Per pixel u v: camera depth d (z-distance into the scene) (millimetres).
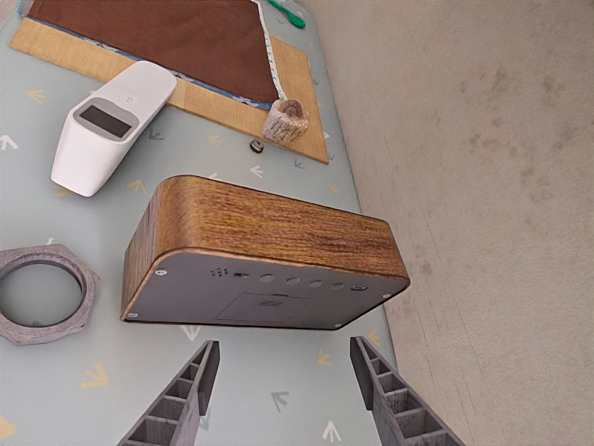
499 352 290
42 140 268
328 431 261
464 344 316
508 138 326
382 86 496
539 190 293
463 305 325
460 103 379
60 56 313
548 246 278
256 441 234
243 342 265
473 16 391
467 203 346
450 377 319
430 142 401
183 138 340
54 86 298
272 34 538
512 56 341
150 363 227
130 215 272
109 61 339
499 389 283
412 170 414
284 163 395
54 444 184
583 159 271
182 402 114
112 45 346
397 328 380
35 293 215
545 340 265
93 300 229
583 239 259
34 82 291
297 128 376
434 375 333
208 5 474
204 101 377
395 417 105
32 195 244
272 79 455
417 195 400
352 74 565
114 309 233
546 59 312
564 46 302
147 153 310
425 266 369
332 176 426
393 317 388
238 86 413
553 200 282
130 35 366
